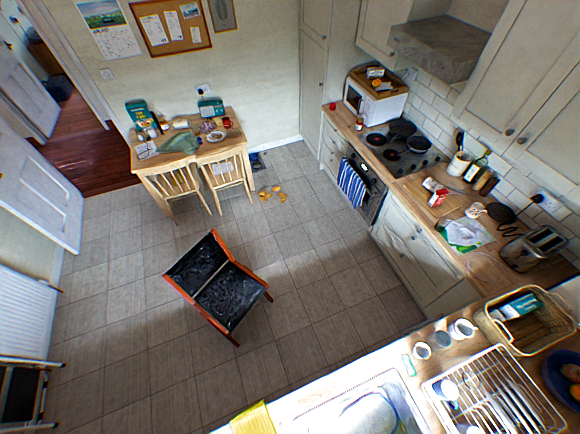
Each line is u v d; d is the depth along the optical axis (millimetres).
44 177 2573
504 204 1799
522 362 1234
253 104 3048
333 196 3069
